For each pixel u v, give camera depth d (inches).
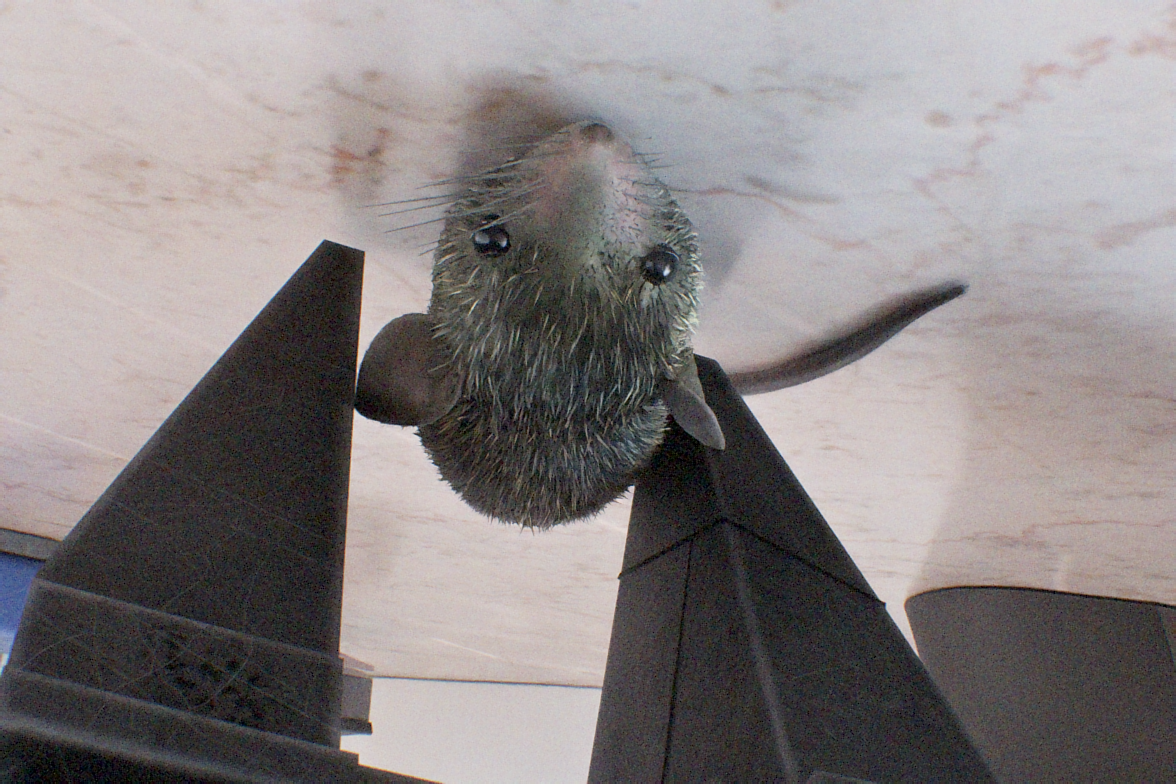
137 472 5.37
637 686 7.01
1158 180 5.81
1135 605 12.48
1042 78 5.26
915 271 6.97
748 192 6.46
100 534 5.03
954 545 11.59
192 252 7.98
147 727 4.07
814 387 8.65
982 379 8.16
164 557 5.06
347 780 4.20
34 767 3.97
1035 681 12.49
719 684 6.17
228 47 5.85
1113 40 4.96
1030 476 9.68
